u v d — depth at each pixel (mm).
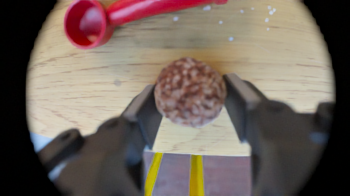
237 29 77
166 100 62
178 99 59
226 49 82
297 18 70
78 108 109
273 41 77
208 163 1349
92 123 113
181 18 78
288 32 74
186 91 59
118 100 102
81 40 77
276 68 83
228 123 100
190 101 60
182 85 59
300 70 81
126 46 87
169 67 67
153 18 80
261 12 72
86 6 72
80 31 79
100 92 101
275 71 84
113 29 77
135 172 50
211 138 106
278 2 69
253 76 86
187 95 59
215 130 103
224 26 78
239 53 82
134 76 94
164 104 64
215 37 80
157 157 902
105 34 71
